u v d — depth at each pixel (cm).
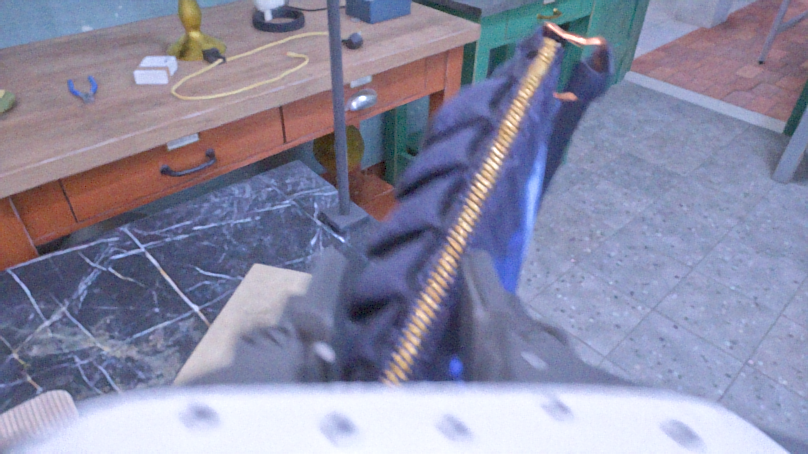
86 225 102.8
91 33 136.9
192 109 105.3
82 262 85.9
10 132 96.5
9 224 92.9
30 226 96.0
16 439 8.9
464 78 182.7
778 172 247.7
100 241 90.0
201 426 6.8
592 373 10.4
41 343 73.2
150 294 80.8
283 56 127.9
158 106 105.9
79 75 116.6
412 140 234.2
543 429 6.7
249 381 9.1
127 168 103.2
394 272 14.7
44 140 94.6
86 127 98.6
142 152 103.8
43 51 126.7
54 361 70.9
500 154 15.6
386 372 14.0
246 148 119.6
